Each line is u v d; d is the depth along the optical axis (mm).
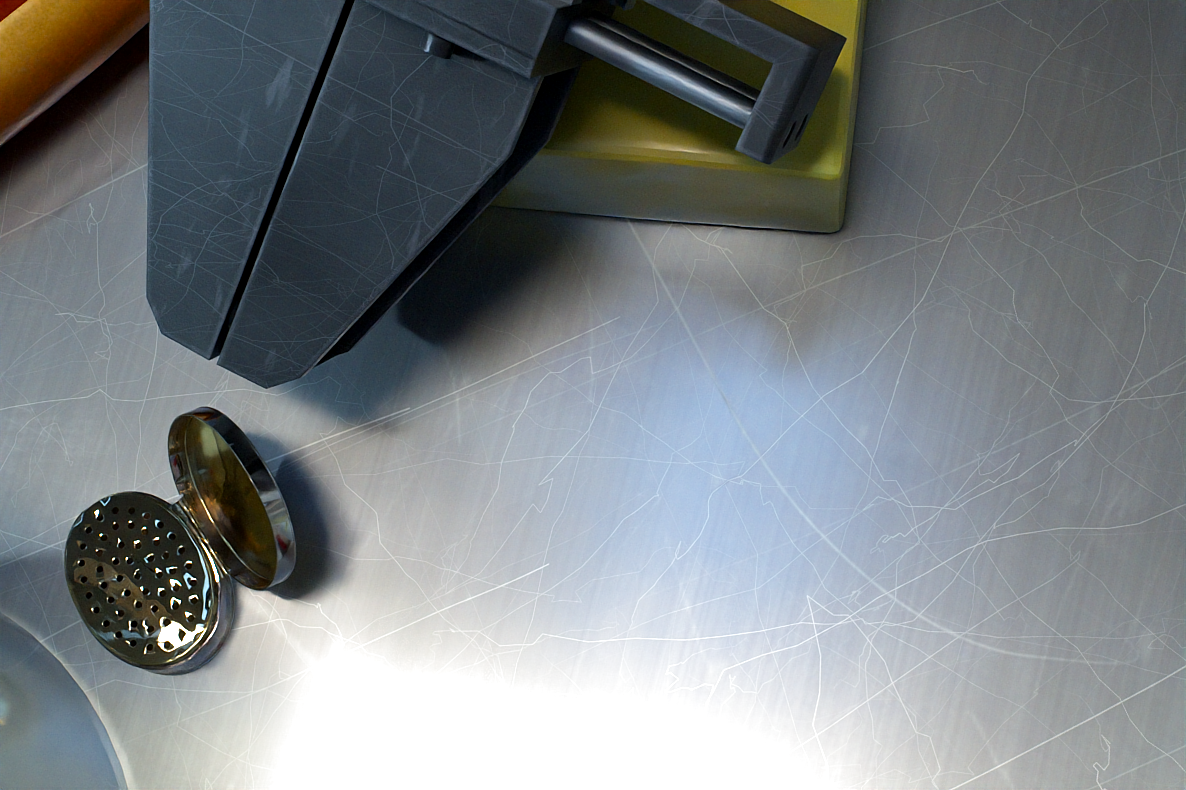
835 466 412
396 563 416
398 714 410
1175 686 396
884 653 403
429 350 425
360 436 423
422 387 423
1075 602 401
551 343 423
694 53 395
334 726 410
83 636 419
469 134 361
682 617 408
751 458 414
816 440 413
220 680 415
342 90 365
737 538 411
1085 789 394
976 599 403
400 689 411
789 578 408
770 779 400
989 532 406
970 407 412
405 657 412
